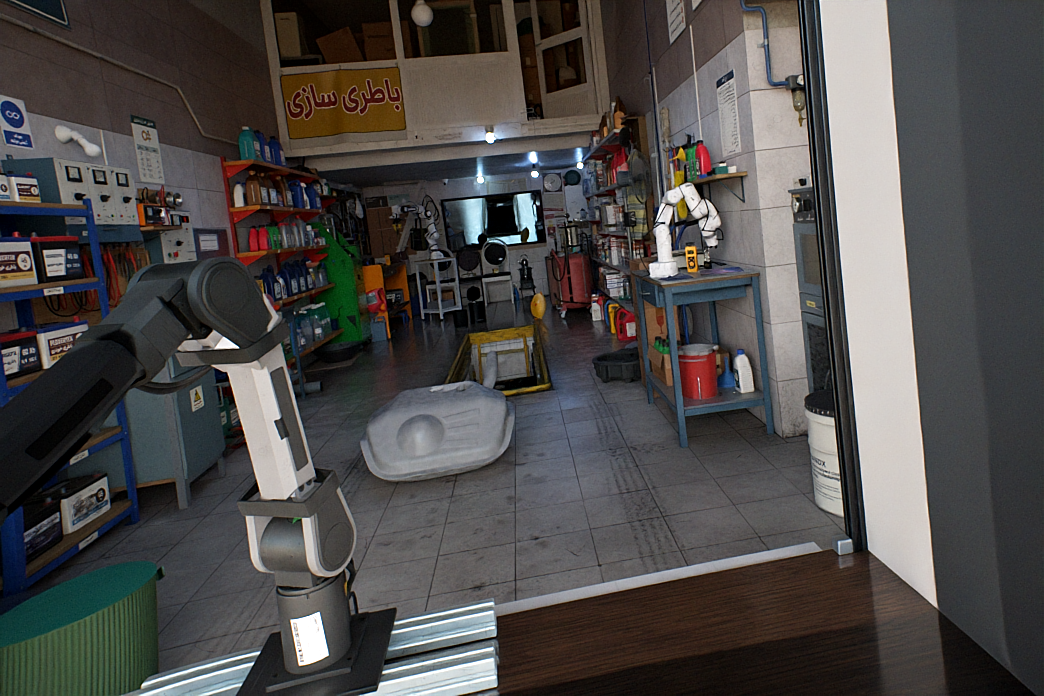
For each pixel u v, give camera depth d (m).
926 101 0.661
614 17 6.735
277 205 6.069
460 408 3.540
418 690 0.690
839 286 0.857
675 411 3.532
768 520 2.613
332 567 0.693
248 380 0.656
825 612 0.762
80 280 3.151
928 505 0.739
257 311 0.630
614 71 7.084
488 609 0.786
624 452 3.501
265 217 6.469
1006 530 0.625
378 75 7.213
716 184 4.043
